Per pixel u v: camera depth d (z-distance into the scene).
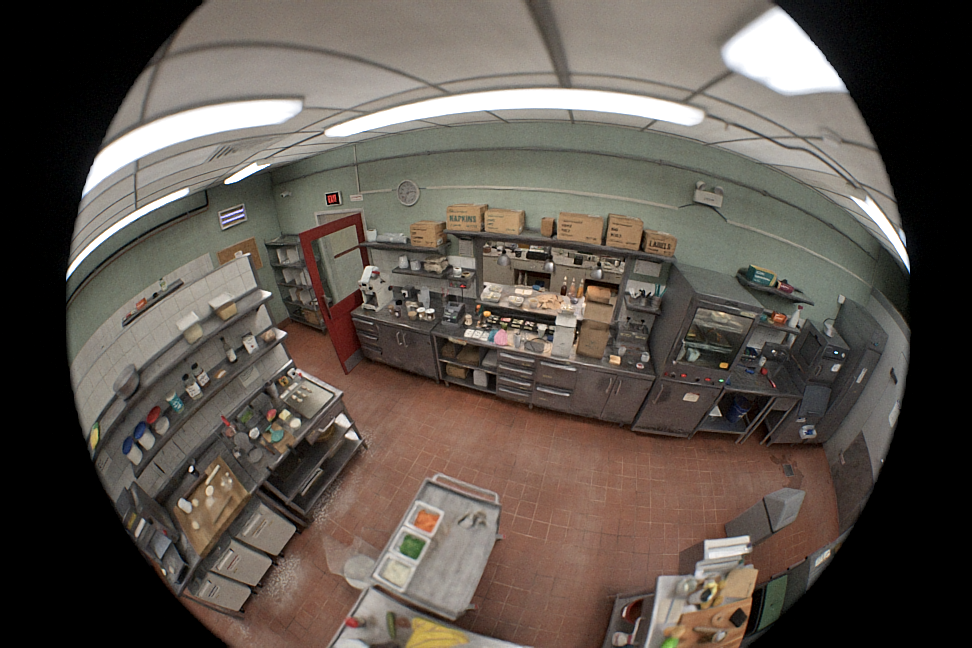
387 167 2.743
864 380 0.855
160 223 1.737
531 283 5.038
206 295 1.313
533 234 2.428
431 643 0.588
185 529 0.577
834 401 1.240
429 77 0.887
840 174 0.410
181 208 2.034
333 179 3.063
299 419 1.718
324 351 3.855
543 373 2.552
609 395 2.413
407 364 3.245
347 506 1.877
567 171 2.188
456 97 1.165
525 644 0.914
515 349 2.537
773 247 1.673
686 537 1.447
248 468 1.249
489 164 2.391
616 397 2.392
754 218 1.663
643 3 0.248
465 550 1.080
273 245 3.903
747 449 2.028
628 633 0.751
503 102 1.158
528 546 1.664
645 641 0.450
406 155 2.548
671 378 2.031
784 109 0.365
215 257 2.838
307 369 3.466
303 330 4.362
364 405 2.976
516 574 1.456
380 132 2.170
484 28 0.488
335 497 1.932
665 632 0.444
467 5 0.364
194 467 1.014
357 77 0.744
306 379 2.091
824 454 1.356
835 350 1.241
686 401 2.075
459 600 0.830
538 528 1.799
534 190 2.368
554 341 2.373
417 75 0.845
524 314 3.095
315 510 1.771
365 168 2.835
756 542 0.894
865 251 0.840
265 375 1.920
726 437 2.261
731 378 1.978
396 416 2.865
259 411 1.671
